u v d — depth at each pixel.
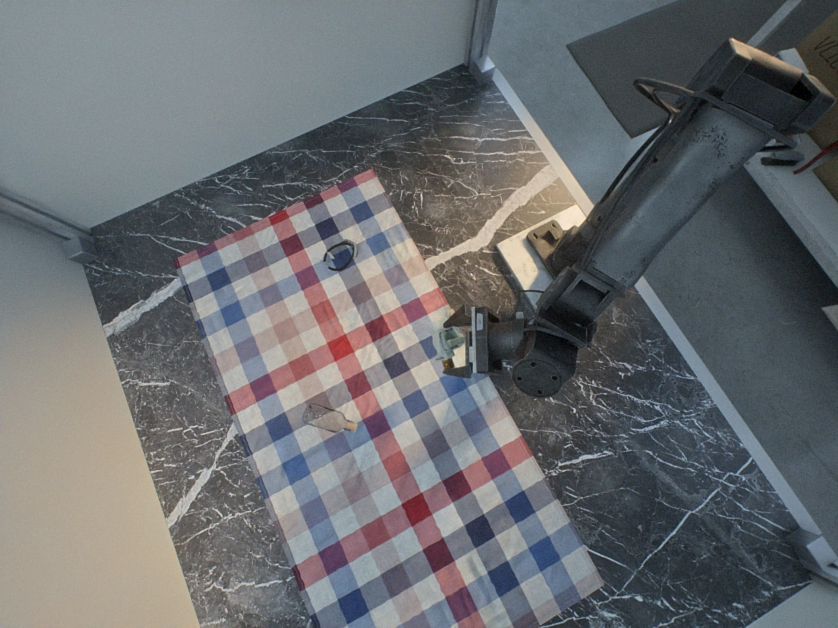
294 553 0.587
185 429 0.633
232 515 0.601
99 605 0.449
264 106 0.664
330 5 0.561
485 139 0.759
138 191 0.698
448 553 0.585
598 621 0.563
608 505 0.599
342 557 0.585
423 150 0.754
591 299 0.373
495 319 0.533
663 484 0.606
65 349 0.578
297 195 0.733
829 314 1.397
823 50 1.291
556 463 0.615
